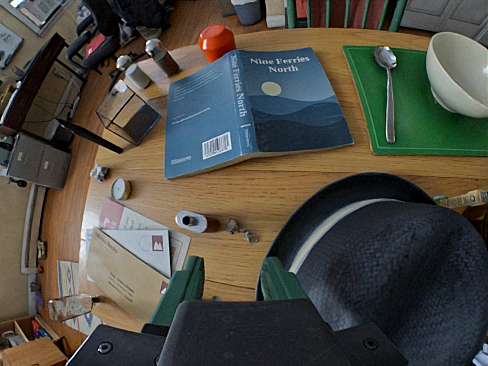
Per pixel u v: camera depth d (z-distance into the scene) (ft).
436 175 0.567
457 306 0.213
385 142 0.655
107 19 3.182
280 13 3.754
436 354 0.196
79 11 4.675
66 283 4.174
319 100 0.769
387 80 0.703
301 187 0.741
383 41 0.772
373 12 1.305
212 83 0.897
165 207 0.898
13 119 3.368
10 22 3.016
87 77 6.835
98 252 0.943
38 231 5.148
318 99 0.771
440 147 0.565
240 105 0.767
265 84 0.815
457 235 0.261
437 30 2.672
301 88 0.803
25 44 3.824
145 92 1.178
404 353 0.245
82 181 4.848
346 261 0.370
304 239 0.681
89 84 6.489
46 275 4.639
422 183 0.584
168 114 0.981
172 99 1.004
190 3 5.902
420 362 0.209
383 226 0.359
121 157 1.083
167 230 0.832
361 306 0.272
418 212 0.316
